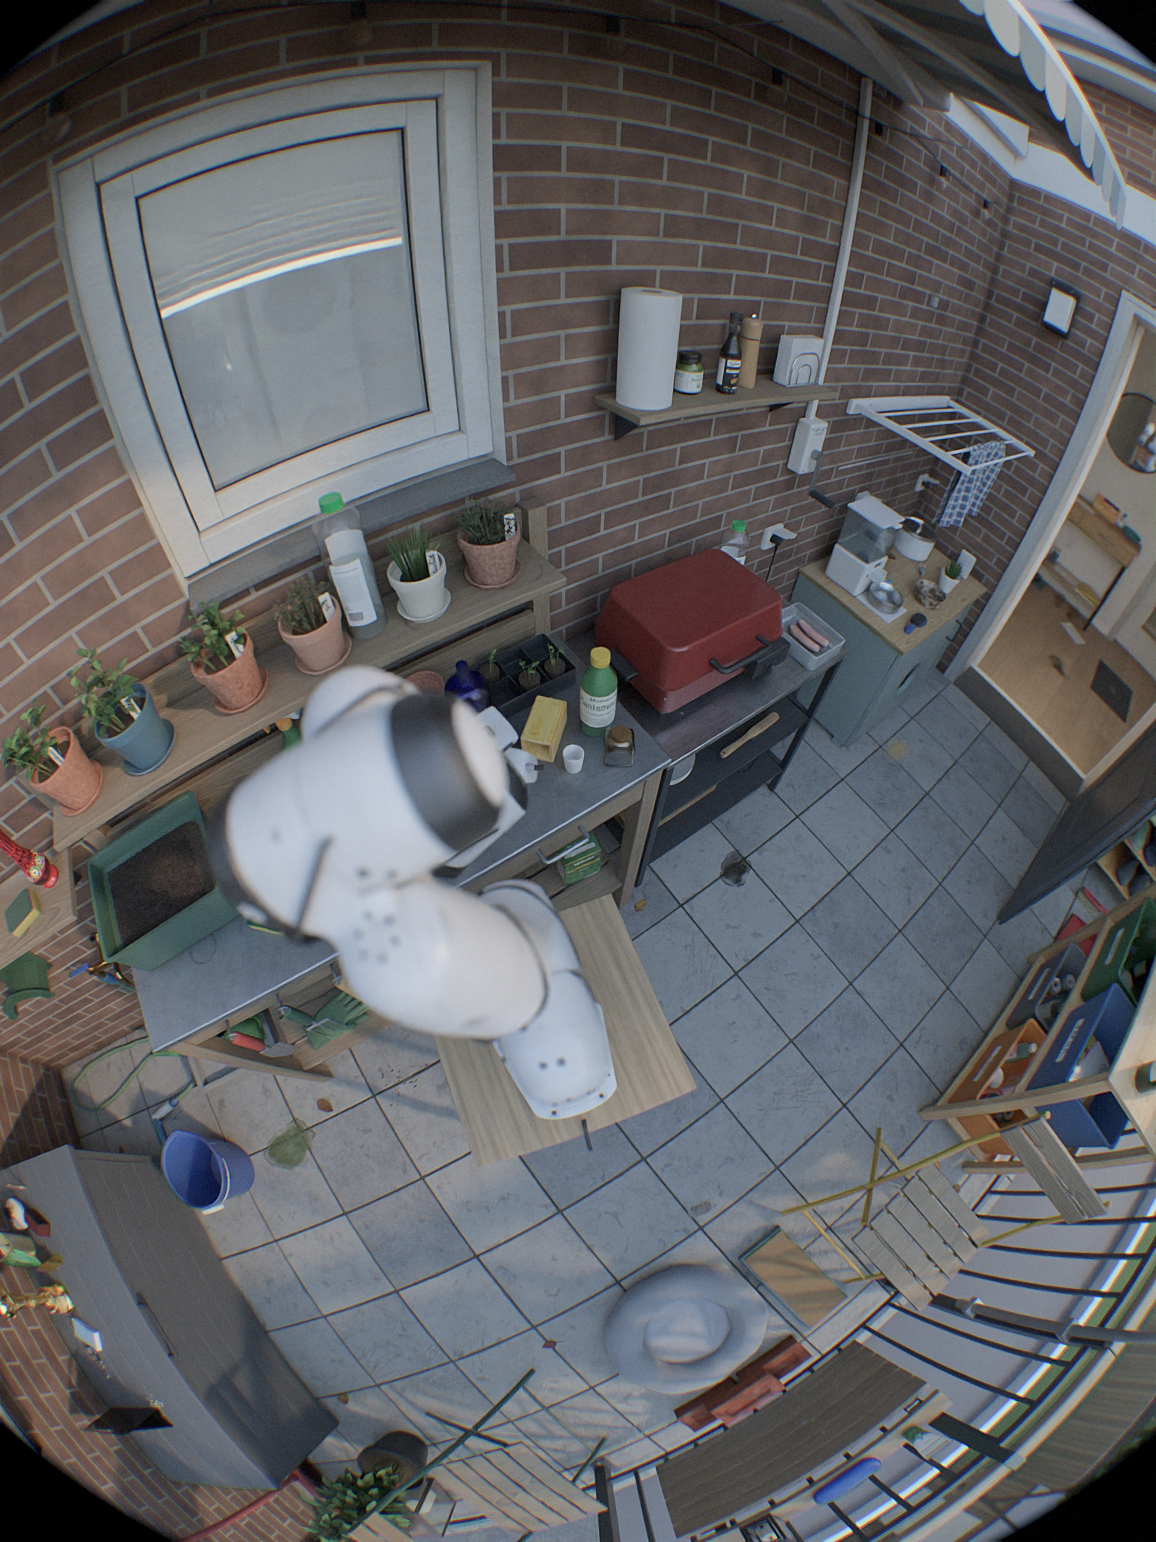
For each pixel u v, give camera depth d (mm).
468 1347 946
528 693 1176
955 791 2115
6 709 607
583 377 923
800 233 841
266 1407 524
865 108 535
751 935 1775
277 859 292
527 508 1048
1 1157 658
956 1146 871
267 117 296
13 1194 562
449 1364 898
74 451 471
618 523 1275
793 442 1396
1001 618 2298
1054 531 1813
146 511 621
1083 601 2994
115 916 792
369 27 212
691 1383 809
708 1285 1019
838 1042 1545
